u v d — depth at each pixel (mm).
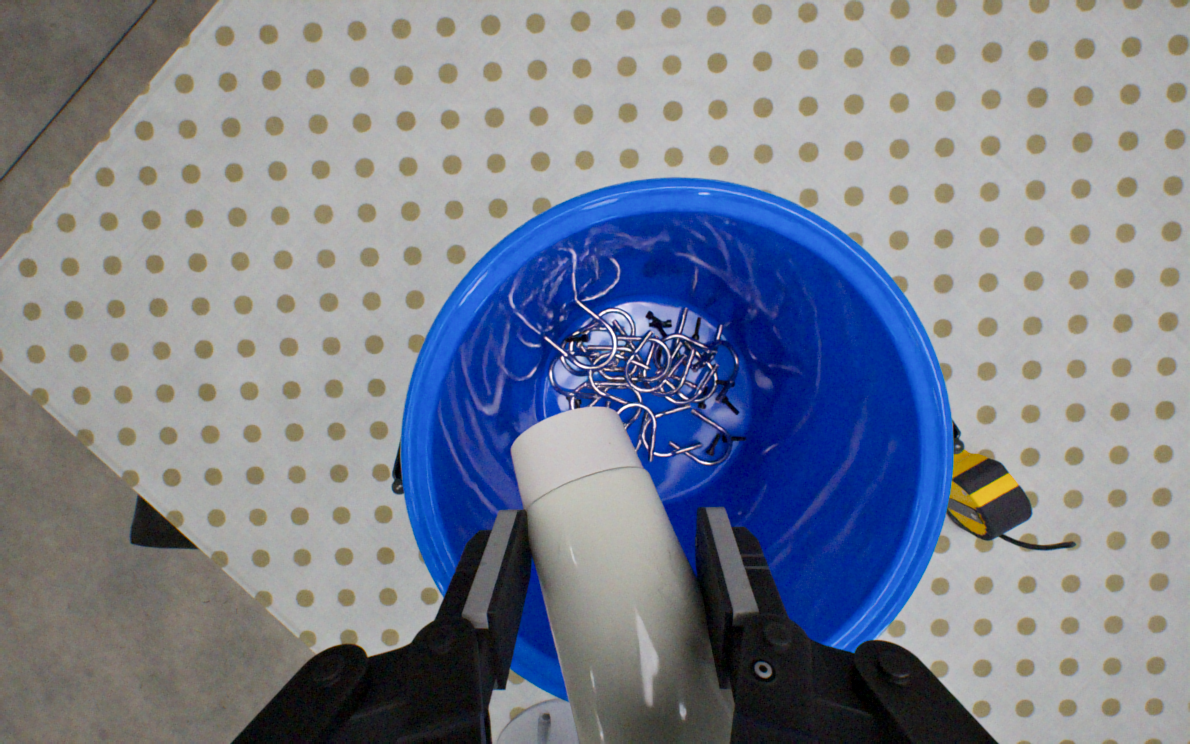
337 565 525
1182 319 495
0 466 1399
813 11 485
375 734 89
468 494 290
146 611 1417
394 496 520
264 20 494
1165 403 501
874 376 273
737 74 489
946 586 515
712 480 504
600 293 434
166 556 1406
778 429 426
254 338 513
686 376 479
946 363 502
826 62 487
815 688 88
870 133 490
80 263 511
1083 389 501
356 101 497
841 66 487
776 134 492
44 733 1443
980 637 518
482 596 105
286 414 517
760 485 420
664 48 489
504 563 114
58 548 1410
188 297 511
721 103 491
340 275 507
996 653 518
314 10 493
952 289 498
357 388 514
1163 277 493
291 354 513
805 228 237
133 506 1399
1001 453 506
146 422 520
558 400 504
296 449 519
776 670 86
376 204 503
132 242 509
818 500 333
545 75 493
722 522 125
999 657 518
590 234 255
